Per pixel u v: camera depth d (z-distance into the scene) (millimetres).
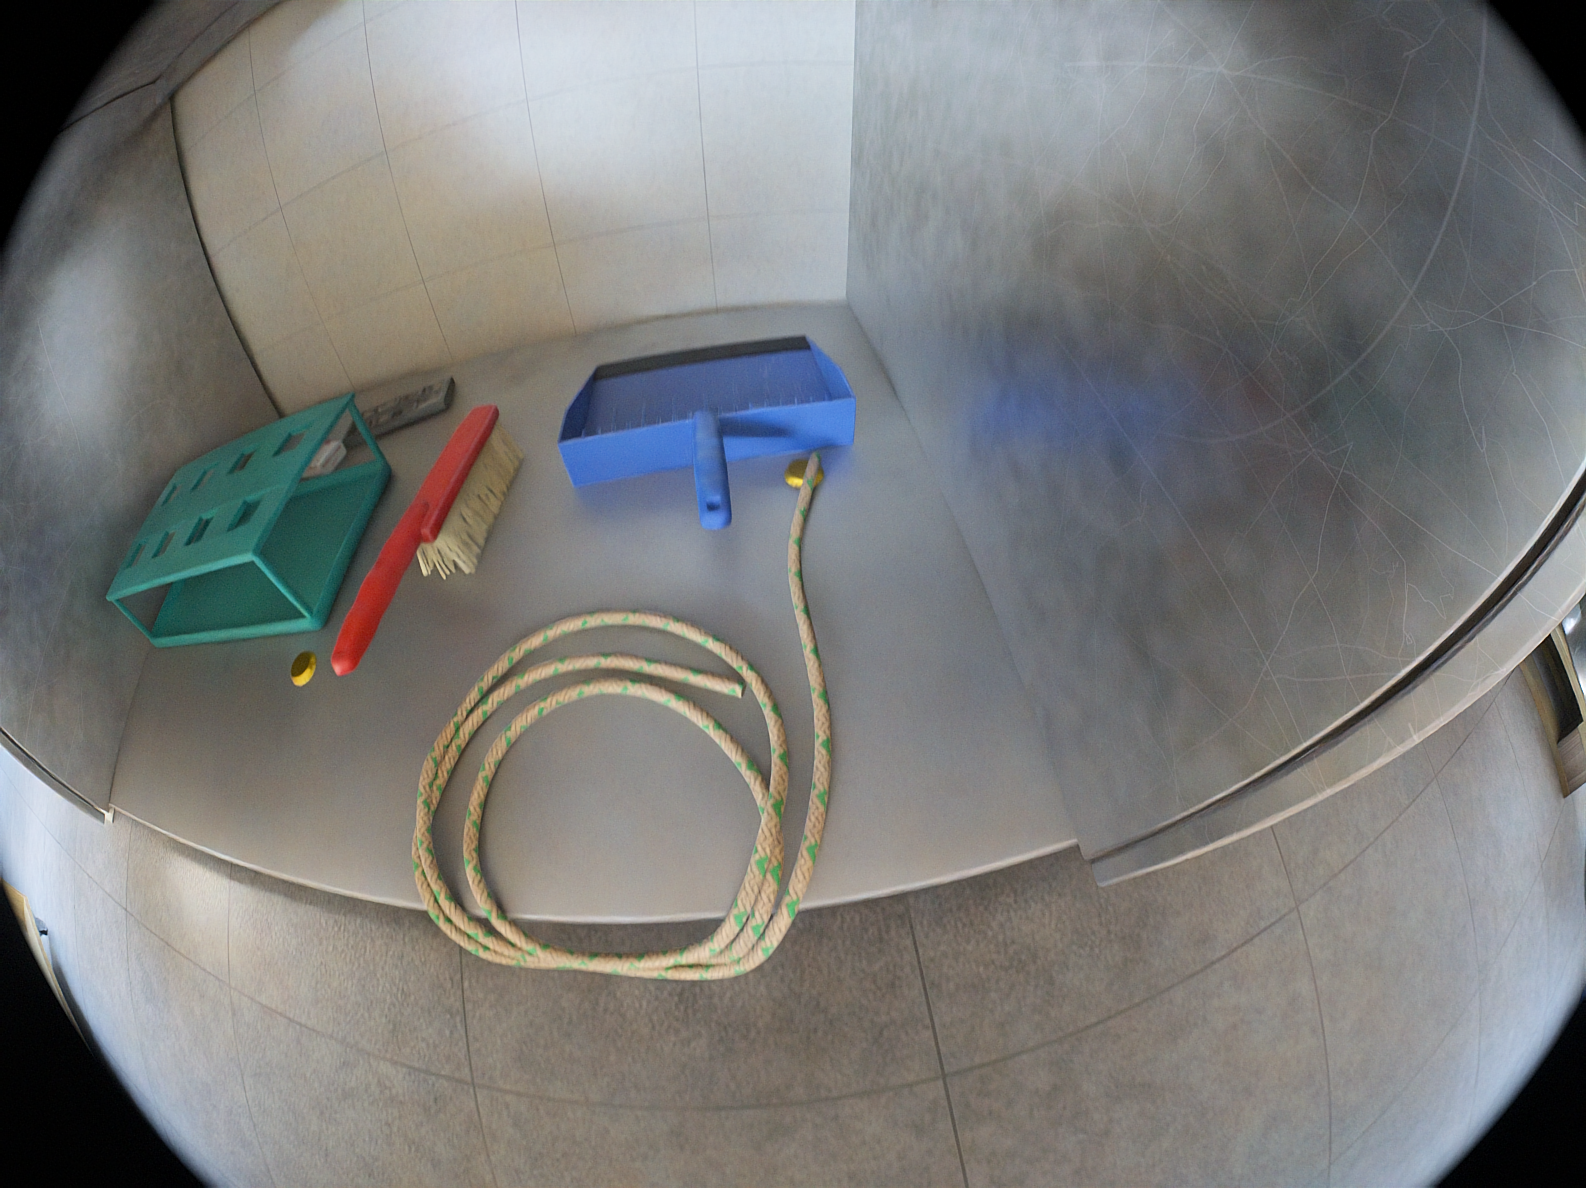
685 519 405
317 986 253
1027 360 261
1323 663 108
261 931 265
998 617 347
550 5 307
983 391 322
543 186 488
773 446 446
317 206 381
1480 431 51
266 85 199
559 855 246
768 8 369
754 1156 236
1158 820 185
